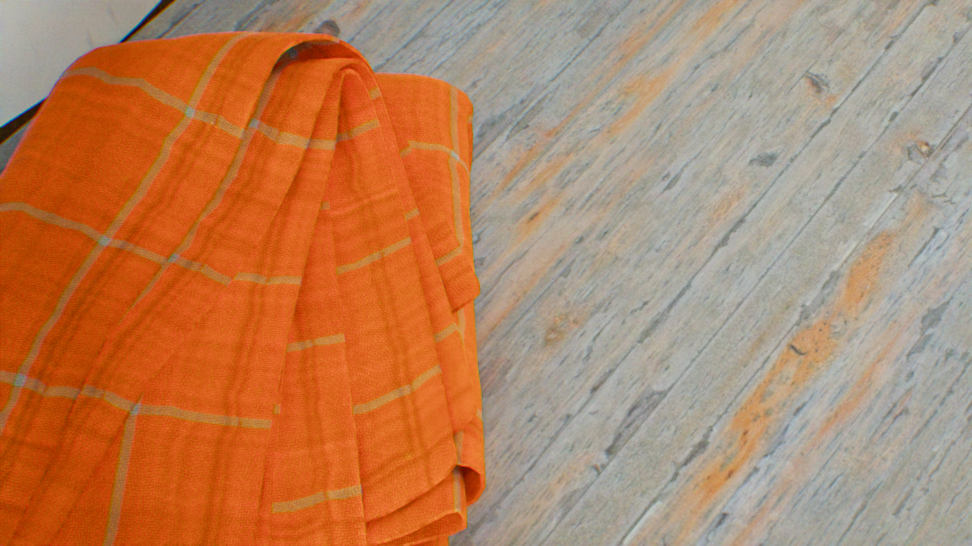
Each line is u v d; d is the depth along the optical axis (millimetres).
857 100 575
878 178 558
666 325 525
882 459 501
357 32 587
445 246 515
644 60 583
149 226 514
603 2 597
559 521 488
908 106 574
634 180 555
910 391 514
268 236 519
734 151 562
